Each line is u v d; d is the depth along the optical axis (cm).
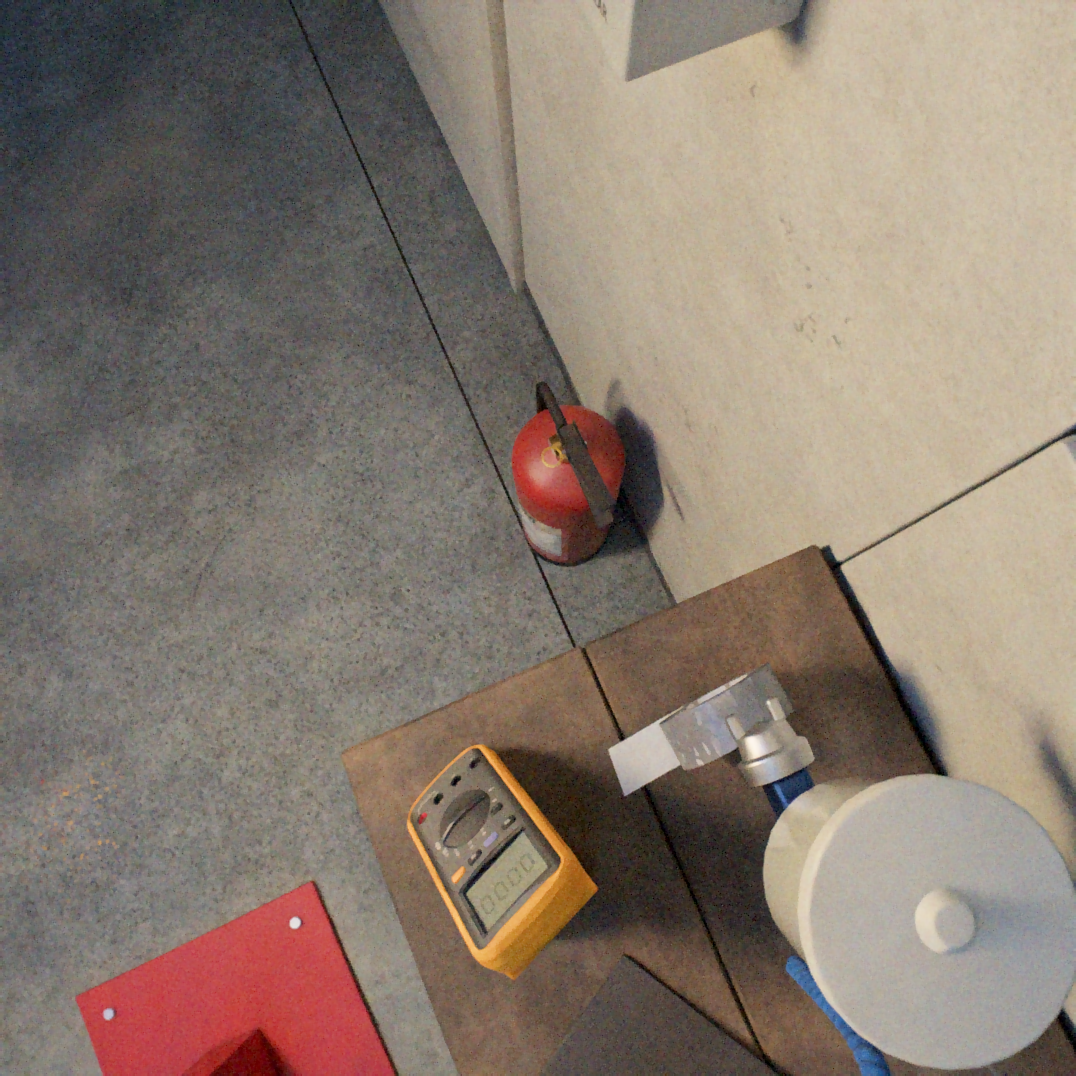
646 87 74.2
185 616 163.4
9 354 177.1
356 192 183.2
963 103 39.2
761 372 75.4
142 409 173.3
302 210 182.6
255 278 179.3
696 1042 66.7
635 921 69.5
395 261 179.2
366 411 171.8
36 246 182.7
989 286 42.9
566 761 72.5
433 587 163.2
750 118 59.2
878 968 31.9
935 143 42.3
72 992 148.6
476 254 179.0
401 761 72.9
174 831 154.5
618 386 130.7
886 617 71.4
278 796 155.4
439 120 180.7
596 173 98.1
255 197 183.6
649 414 119.4
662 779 71.9
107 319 178.1
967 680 62.2
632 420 130.9
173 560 166.0
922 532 59.8
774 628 74.5
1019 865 32.6
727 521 104.2
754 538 96.8
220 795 155.7
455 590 162.9
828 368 63.2
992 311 43.4
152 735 158.5
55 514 168.8
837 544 75.0
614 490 123.1
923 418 53.8
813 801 40.0
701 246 77.0
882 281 51.9
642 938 69.2
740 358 78.8
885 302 52.6
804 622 74.5
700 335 86.5
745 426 84.8
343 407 172.2
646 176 83.1
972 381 47.4
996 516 50.5
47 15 196.9
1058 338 39.7
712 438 96.4
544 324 169.6
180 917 151.1
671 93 69.8
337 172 184.4
